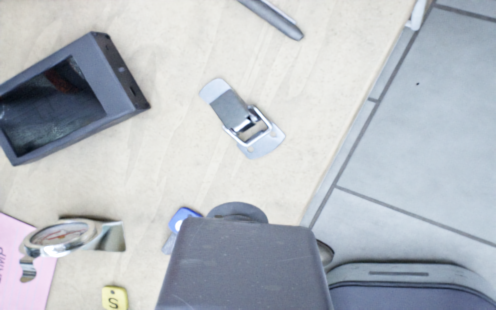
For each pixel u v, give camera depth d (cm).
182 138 32.7
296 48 28.6
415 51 108.3
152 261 35.9
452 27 104.7
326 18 27.6
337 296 104.6
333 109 28.6
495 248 111.4
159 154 33.6
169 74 32.0
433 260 117.1
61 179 37.2
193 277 8.2
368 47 27.1
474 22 103.0
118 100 31.3
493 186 108.7
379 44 26.9
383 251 121.0
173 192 33.9
